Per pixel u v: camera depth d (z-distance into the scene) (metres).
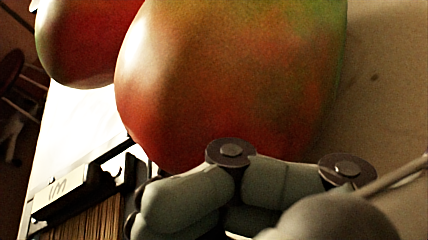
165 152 0.160
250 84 0.146
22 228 0.313
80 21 0.269
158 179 0.114
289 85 0.148
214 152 0.119
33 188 0.331
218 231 0.133
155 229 0.108
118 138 0.286
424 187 0.078
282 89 0.148
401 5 0.203
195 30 0.152
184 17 0.156
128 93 0.168
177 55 0.152
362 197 0.076
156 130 0.158
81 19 0.269
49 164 0.357
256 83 0.146
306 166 0.115
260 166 0.115
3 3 1.890
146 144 0.166
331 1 0.170
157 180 0.112
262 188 0.114
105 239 0.240
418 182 0.080
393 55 0.193
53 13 0.276
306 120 0.155
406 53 0.189
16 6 2.071
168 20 0.160
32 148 2.609
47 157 0.365
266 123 0.148
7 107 3.238
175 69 0.151
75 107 0.375
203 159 0.155
